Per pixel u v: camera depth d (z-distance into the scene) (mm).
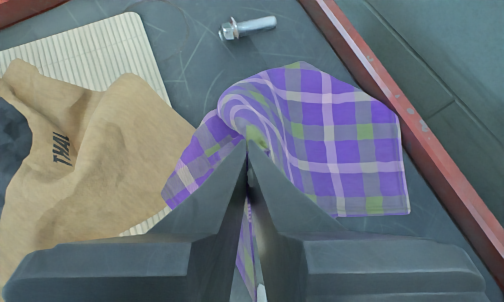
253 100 199
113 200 213
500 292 243
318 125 273
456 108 500
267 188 91
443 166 243
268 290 95
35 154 201
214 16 303
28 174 187
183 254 50
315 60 292
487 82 429
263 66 290
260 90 226
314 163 257
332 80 280
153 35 296
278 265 76
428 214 257
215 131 259
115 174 210
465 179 240
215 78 286
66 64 281
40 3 294
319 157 263
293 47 295
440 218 257
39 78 245
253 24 283
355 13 569
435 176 253
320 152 265
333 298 51
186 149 244
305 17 304
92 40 288
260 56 292
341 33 275
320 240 53
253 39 297
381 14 519
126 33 291
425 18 453
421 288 51
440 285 50
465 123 502
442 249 51
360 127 273
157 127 241
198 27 299
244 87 218
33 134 212
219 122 261
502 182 507
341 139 271
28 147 202
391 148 268
